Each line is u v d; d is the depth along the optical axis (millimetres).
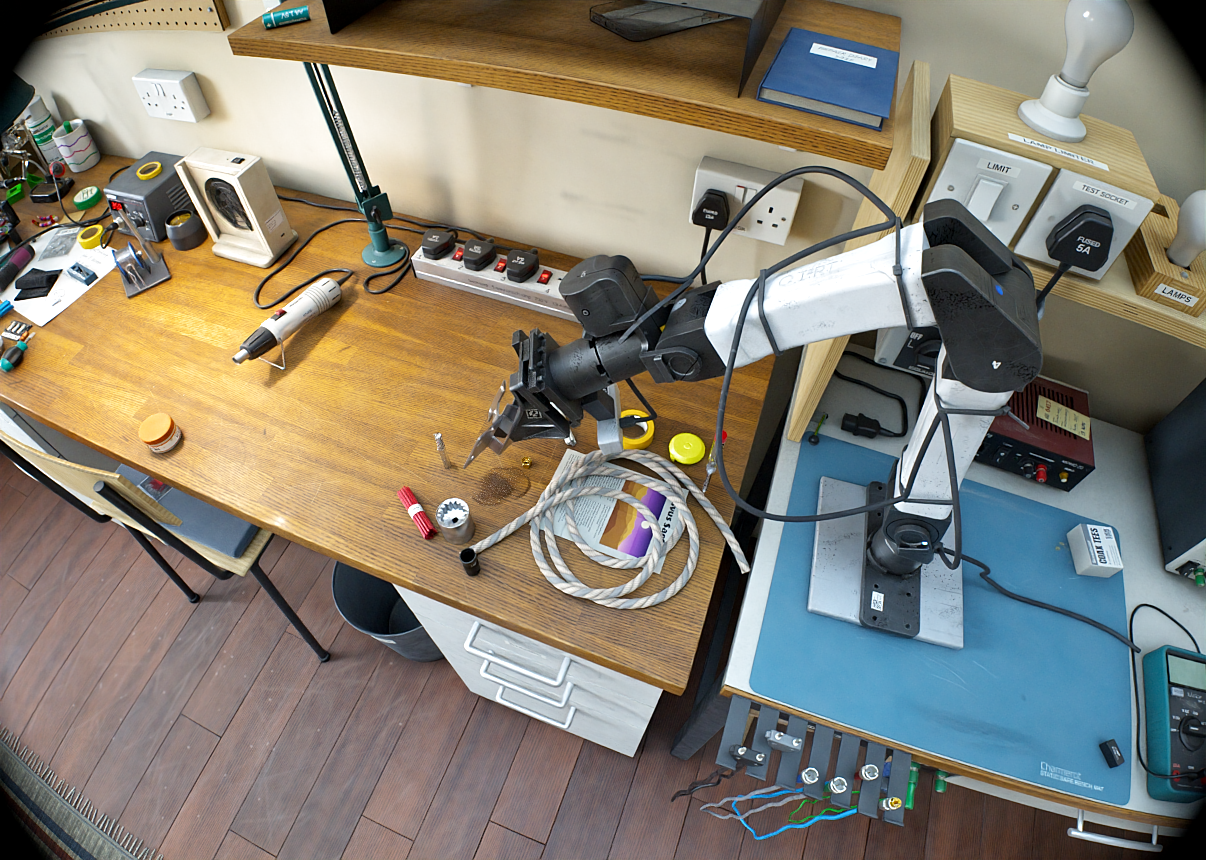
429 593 732
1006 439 779
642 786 1250
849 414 861
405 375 909
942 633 686
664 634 696
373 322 971
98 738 1244
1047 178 469
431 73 538
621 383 908
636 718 905
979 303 391
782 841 1190
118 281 1030
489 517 777
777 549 759
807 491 806
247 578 1487
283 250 1061
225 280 1028
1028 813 1204
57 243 1100
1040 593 725
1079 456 762
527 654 825
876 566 718
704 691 1183
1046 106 476
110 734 1252
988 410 475
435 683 1361
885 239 446
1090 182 455
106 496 758
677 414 877
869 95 471
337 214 1135
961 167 492
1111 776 597
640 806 1228
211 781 1217
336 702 1328
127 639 1382
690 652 685
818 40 533
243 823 1174
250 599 1457
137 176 1058
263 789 1216
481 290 998
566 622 702
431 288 1018
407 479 806
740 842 1190
